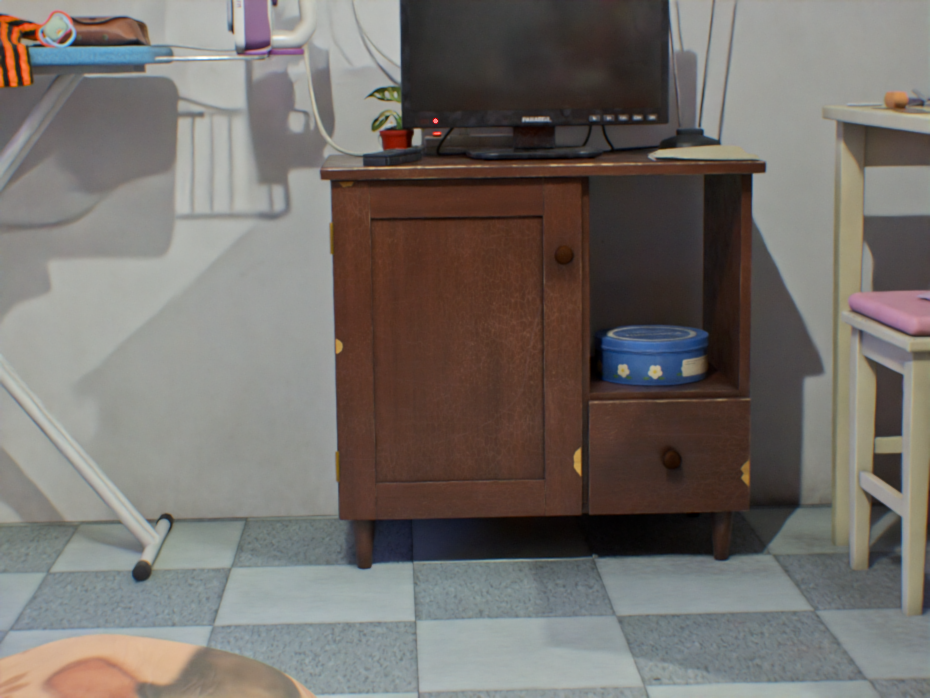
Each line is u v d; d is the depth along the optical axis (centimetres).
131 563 294.1
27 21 289.7
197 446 320.3
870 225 318.8
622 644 250.6
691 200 316.7
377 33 309.6
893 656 244.2
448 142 304.2
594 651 247.8
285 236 314.8
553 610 266.3
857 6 312.3
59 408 318.2
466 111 287.7
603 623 259.9
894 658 243.4
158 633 258.0
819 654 245.4
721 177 297.0
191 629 259.7
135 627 261.0
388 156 274.2
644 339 291.9
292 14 308.5
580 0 286.8
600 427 283.4
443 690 233.4
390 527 314.4
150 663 97.3
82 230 313.1
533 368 282.1
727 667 240.7
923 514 258.6
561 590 276.2
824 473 326.1
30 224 312.6
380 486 283.5
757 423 324.0
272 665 243.8
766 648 248.1
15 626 262.0
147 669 96.5
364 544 287.4
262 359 318.2
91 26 277.0
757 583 278.5
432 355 281.1
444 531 311.3
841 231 289.4
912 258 320.1
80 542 307.3
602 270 318.2
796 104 314.7
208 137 311.4
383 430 282.7
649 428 283.8
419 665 243.1
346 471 282.9
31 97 309.0
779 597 271.2
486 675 238.8
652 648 248.7
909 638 251.6
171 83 309.6
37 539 309.6
